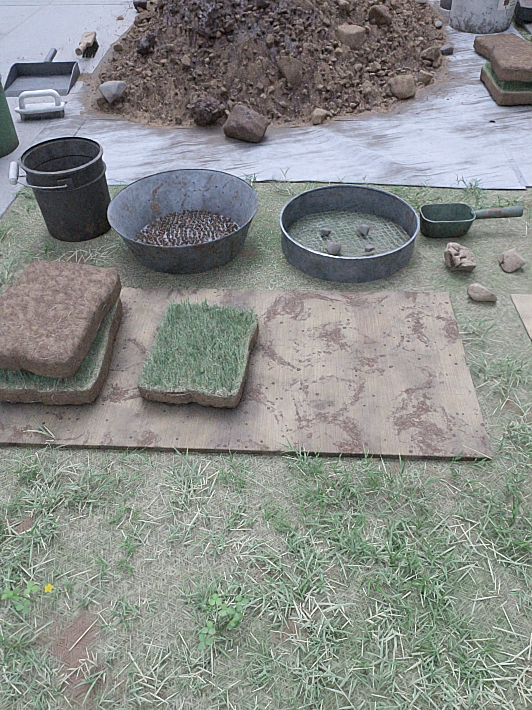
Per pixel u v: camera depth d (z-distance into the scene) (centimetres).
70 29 258.2
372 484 85.1
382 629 71.7
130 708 66.1
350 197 141.2
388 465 89.1
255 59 188.7
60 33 254.2
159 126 181.3
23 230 140.3
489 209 131.6
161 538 81.4
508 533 80.0
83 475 86.5
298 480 87.6
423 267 125.5
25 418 96.4
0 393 96.2
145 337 110.0
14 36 252.9
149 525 82.9
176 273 125.6
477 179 151.8
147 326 112.3
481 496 84.7
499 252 128.7
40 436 93.6
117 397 99.2
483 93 193.7
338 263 119.0
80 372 96.3
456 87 198.2
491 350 106.5
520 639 70.4
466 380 99.7
